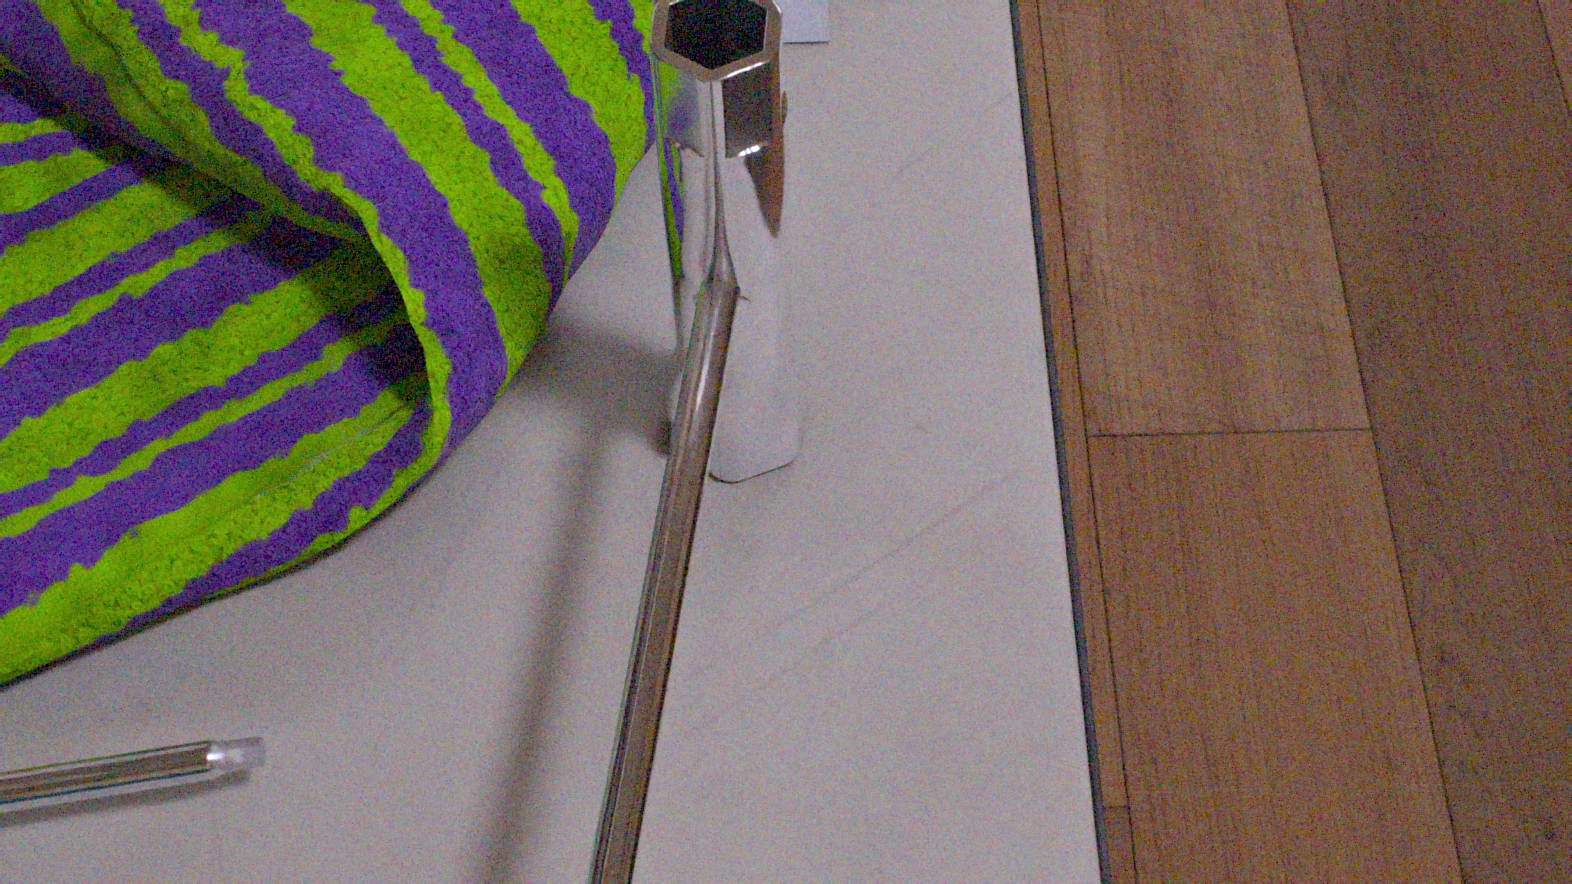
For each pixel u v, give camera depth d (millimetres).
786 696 341
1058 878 324
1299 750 1308
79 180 395
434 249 347
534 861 326
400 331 368
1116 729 1317
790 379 349
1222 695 1329
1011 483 362
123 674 344
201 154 369
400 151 357
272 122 358
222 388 364
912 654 345
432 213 351
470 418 348
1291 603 1363
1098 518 1400
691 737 337
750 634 347
